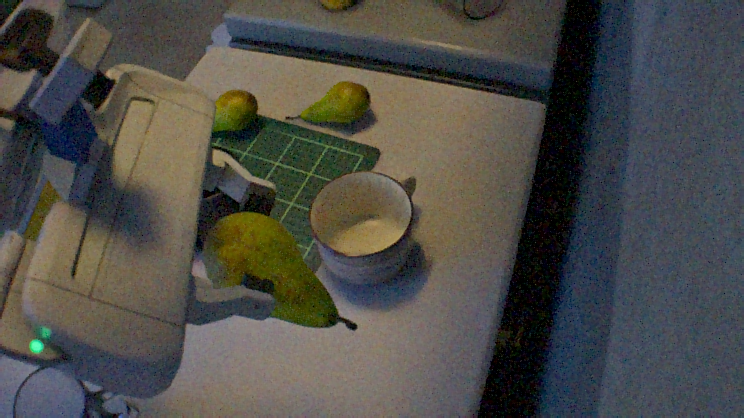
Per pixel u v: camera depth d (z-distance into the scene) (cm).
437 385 57.2
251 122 80.1
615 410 25.1
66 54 20.9
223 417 54.5
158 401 55.1
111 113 29.2
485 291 64.0
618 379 26.4
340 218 68.2
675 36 30.1
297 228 69.0
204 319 27.1
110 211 25.8
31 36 21.3
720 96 19.8
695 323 17.4
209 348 59.3
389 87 84.7
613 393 26.6
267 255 31.0
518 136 78.6
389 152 76.8
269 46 96.5
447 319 61.9
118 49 228.1
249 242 31.1
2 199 23.1
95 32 23.1
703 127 21.5
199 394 55.9
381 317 62.0
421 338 60.5
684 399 16.4
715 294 16.2
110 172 27.5
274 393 56.4
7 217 23.7
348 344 60.0
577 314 48.3
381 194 66.7
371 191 66.7
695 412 15.1
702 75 23.0
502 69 86.2
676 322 19.5
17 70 23.0
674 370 18.2
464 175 74.4
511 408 111.3
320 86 85.0
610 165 48.7
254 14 92.2
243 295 27.9
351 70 87.2
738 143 17.0
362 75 86.4
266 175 74.1
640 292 26.6
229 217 32.9
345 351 59.5
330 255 59.1
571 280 60.0
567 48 224.0
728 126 18.3
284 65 88.2
